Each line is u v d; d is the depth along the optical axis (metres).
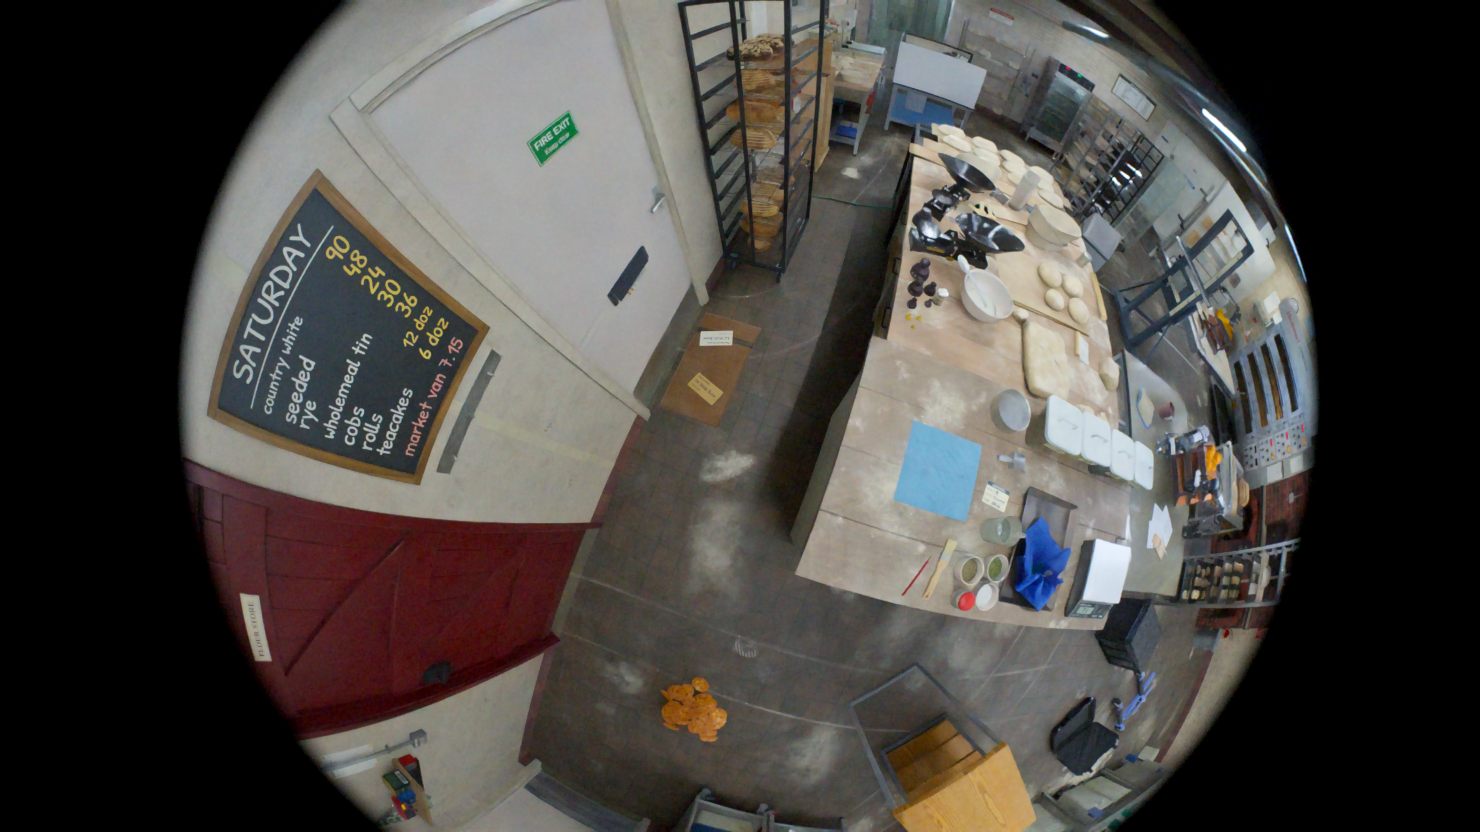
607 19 0.530
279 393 0.183
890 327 1.175
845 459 0.939
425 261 0.496
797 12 1.513
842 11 2.223
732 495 1.849
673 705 1.379
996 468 0.886
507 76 0.427
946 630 1.461
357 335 0.369
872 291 2.253
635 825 0.905
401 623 0.529
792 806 1.043
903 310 1.198
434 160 0.402
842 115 2.880
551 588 1.534
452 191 0.495
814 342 2.138
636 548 1.770
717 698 1.427
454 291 0.612
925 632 1.476
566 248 0.976
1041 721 1.000
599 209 1.039
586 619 1.619
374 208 0.308
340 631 0.270
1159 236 2.063
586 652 1.539
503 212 0.676
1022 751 0.914
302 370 0.240
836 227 2.491
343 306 0.315
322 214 0.186
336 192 0.194
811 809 1.016
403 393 0.531
